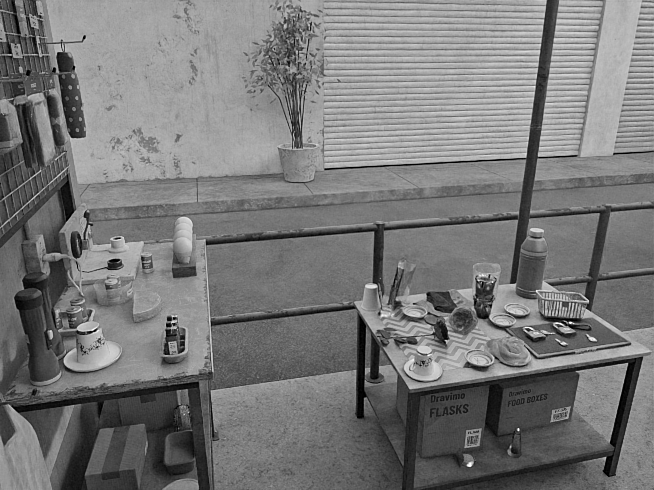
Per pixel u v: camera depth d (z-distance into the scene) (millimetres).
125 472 1501
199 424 1189
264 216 5209
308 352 2834
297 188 5749
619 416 1912
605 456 1953
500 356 1731
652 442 2170
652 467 2039
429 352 1640
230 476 2000
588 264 4005
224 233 4718
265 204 5420
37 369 1069
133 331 1296
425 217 5164
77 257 1571
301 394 2481
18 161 1280
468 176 6290
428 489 1789
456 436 1890
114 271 1614
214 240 2153
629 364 1844
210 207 5293
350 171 6573
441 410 1835
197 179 6173
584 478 1987
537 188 6143
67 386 1082
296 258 4137
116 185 5900
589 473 2010
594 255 2671
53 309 1157
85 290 1522
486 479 1841
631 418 2312
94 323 1167
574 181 6233
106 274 1593
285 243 4465
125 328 1311
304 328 3082
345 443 2168
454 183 5953
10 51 1283
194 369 1140
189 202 5228
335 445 2157
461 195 5933
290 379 2596
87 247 1646
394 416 2116
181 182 6031
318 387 2533
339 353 2824
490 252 4252
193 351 1209
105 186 5857
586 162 7079
